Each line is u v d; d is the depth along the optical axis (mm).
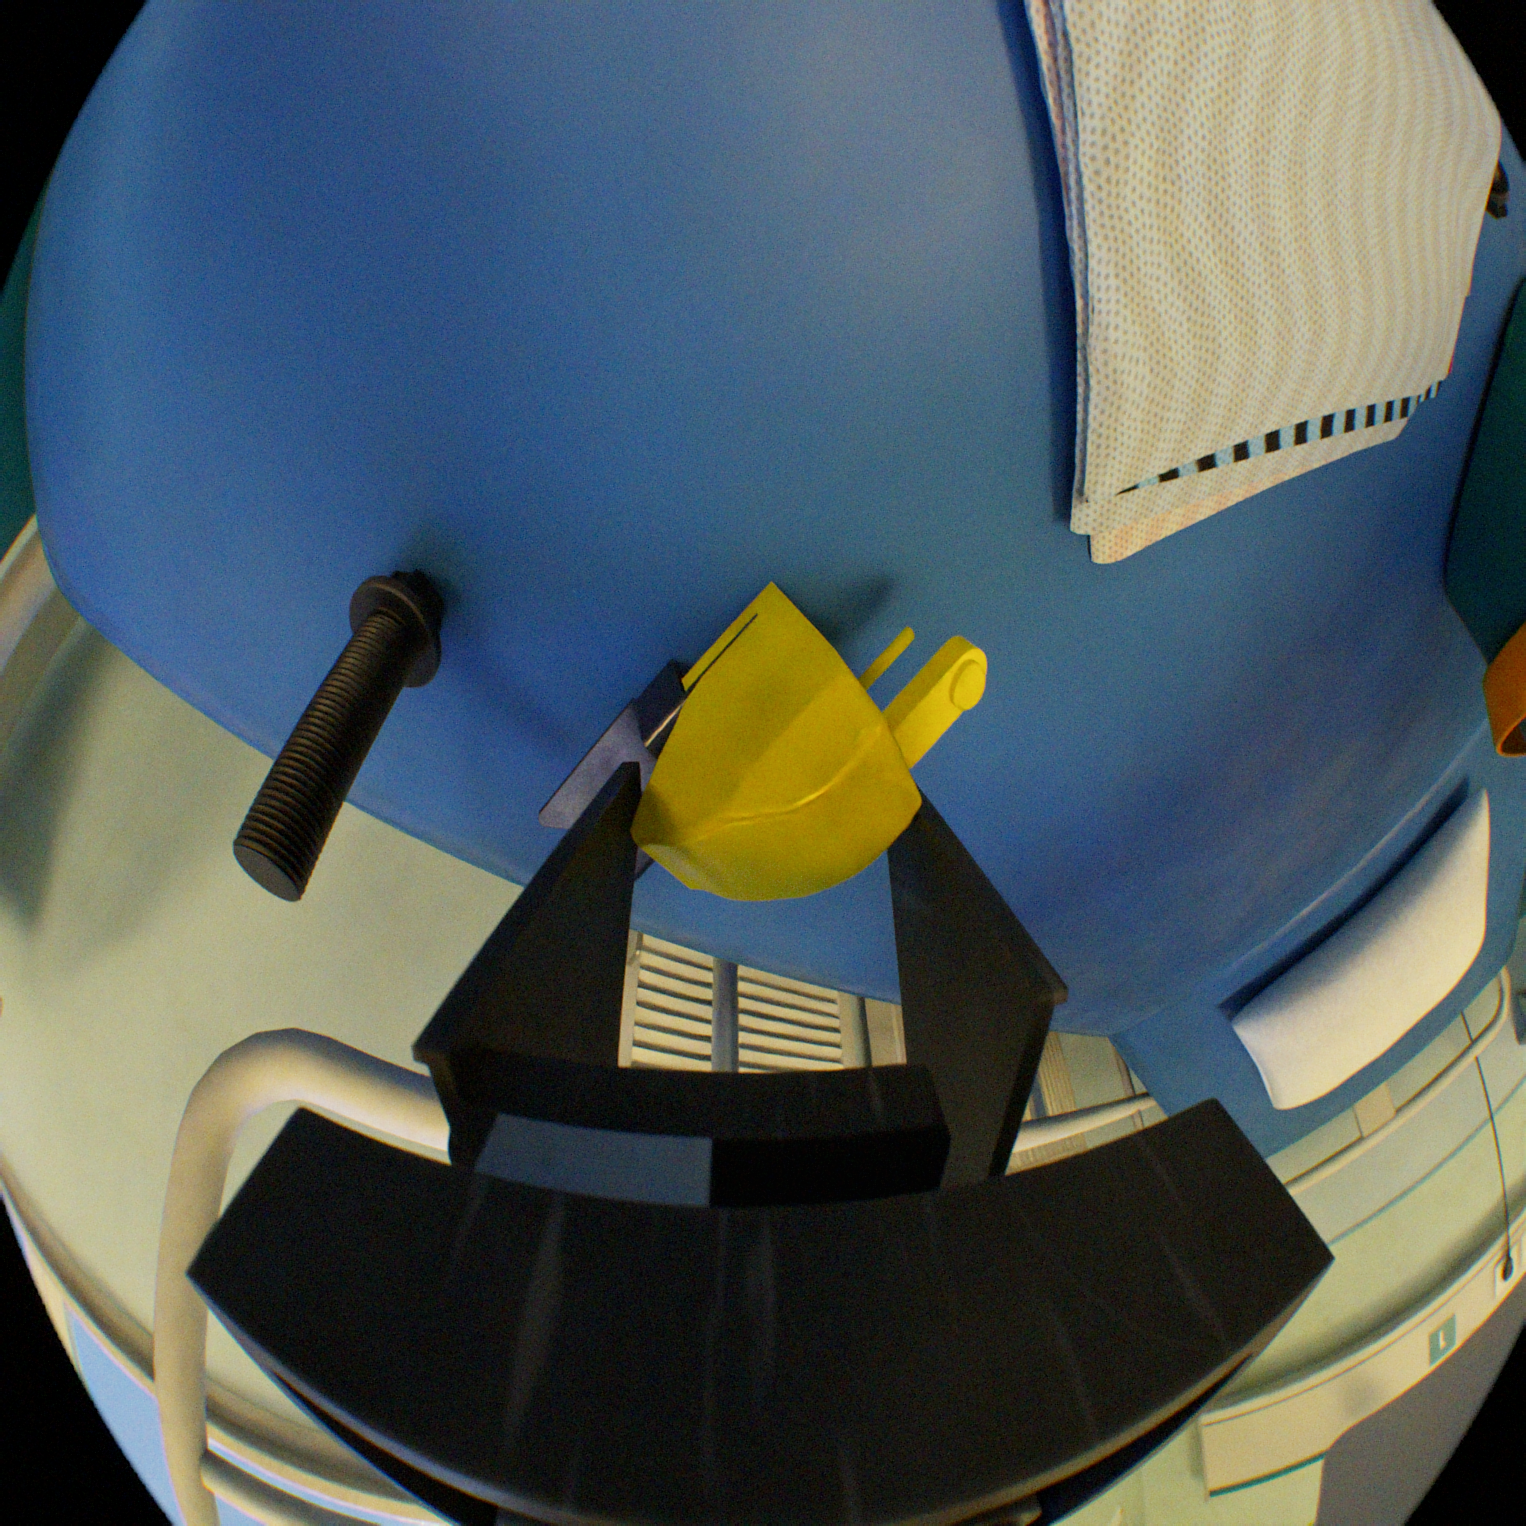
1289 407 72
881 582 114
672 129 56
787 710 84
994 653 130
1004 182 62
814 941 237
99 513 54
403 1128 142
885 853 189
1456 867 241
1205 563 112
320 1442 137
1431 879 272
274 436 70
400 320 66
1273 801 209
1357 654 140
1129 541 104
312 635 105
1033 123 55
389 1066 150
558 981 63
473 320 70
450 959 473
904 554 110
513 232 62
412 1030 408
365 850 452
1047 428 91
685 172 61
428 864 504
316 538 88
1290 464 85
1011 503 102
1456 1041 383
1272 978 459
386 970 415
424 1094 152
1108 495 88
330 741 69
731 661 103
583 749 143
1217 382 70
